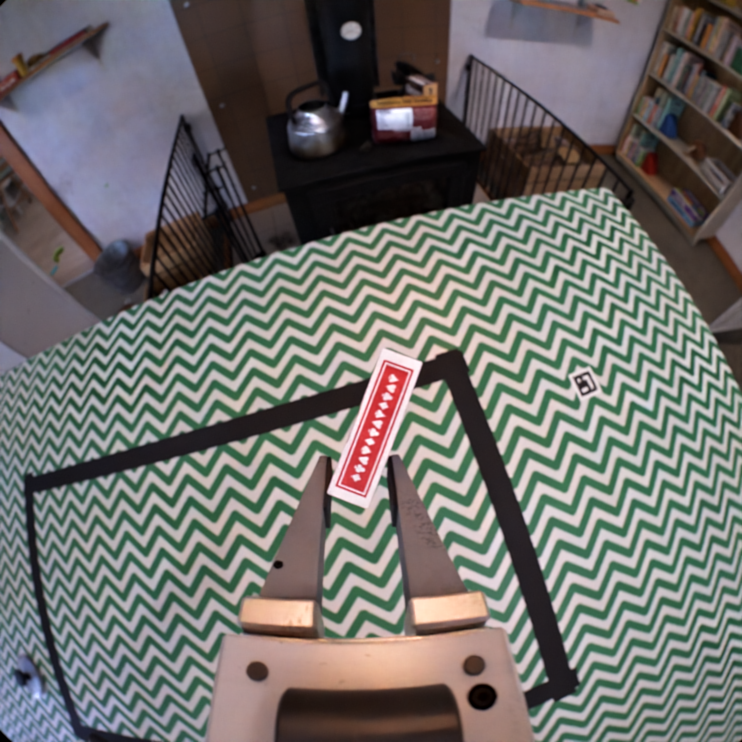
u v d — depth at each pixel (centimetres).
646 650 31.1
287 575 10.9
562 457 44.3
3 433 50.7
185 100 114.4
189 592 39.6
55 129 93.6
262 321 55.8
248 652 7.6
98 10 60.4
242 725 5.6
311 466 46.3
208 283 60.0
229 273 60.5
